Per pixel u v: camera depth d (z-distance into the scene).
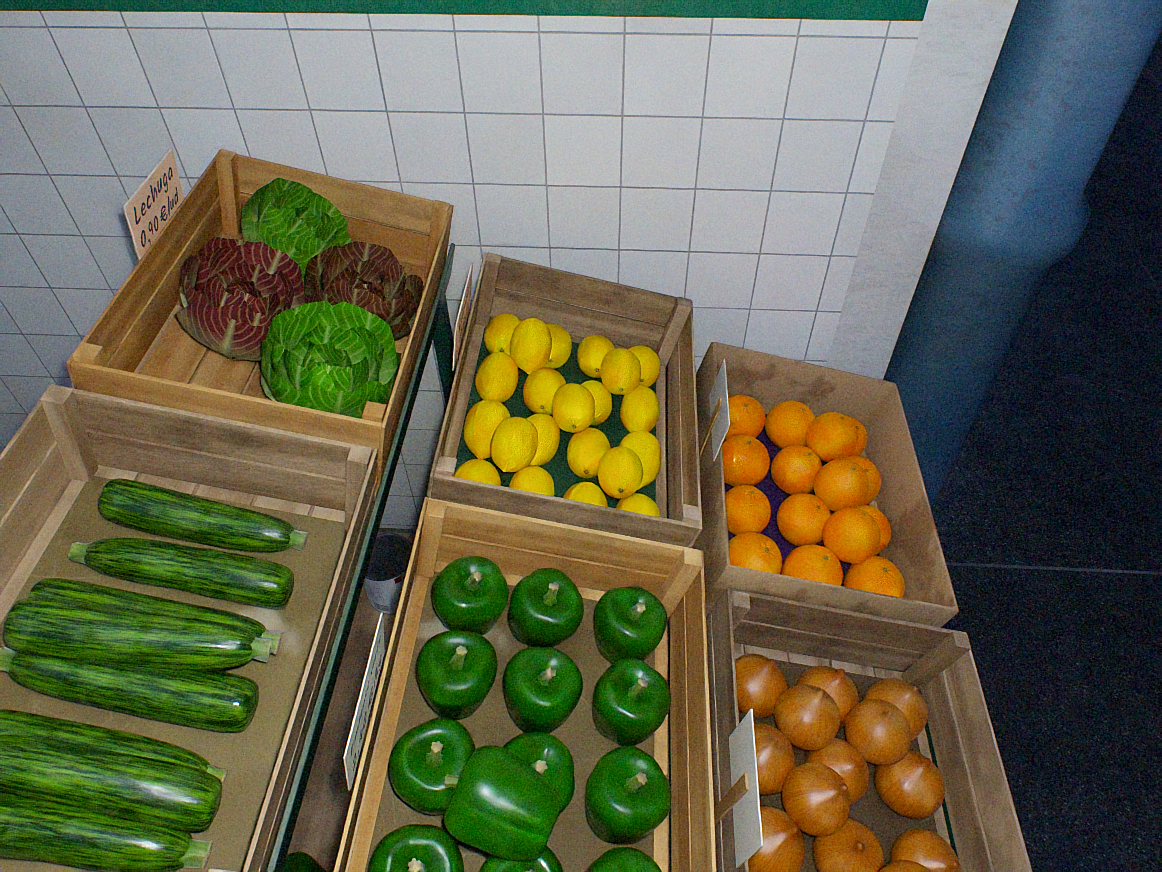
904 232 1.125
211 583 0.738
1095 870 1.435
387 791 0.749
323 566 0.813
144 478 0.830
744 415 1.191
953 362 1.245
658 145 1.049
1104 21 0.880
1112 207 2.848
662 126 1.030
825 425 1.164
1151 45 0.918
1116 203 2.864
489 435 0.997
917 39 0.933
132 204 0.846
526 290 1.161
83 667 0.656
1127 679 1.674
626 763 0.740
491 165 1.085
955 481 2.030
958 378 1.264
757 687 0.914
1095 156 1.011
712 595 0.992
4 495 0.700
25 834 0.577
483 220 1.149
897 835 0.900
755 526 1.083
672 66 0.974
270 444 0.781
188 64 1.009
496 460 0.964
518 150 1.067
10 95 1.053
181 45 0.992
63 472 0.795
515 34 0.958
